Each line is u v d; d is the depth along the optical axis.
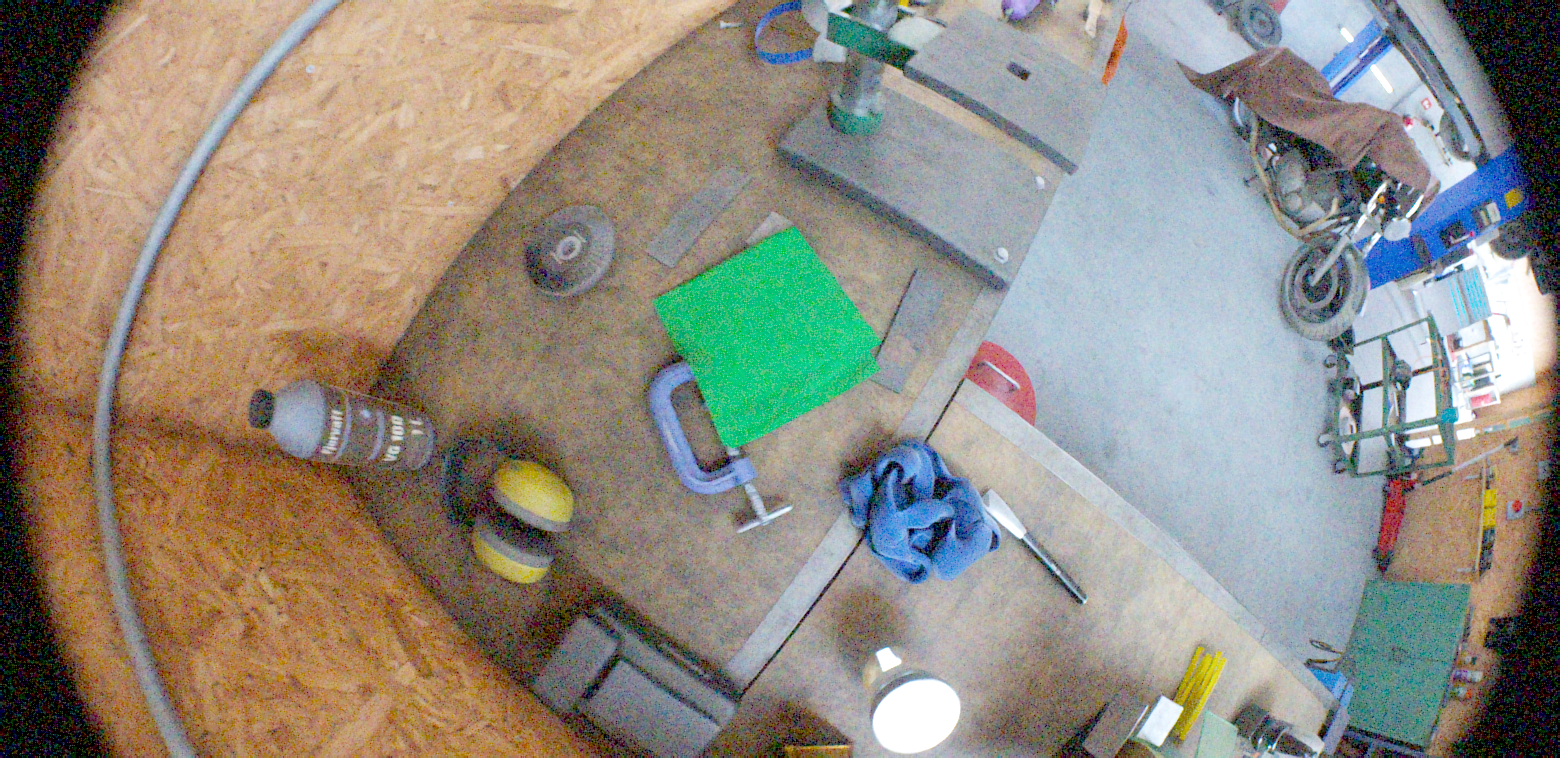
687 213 0.523
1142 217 1.538
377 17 0.217
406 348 0.496
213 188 0.158
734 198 0.532
